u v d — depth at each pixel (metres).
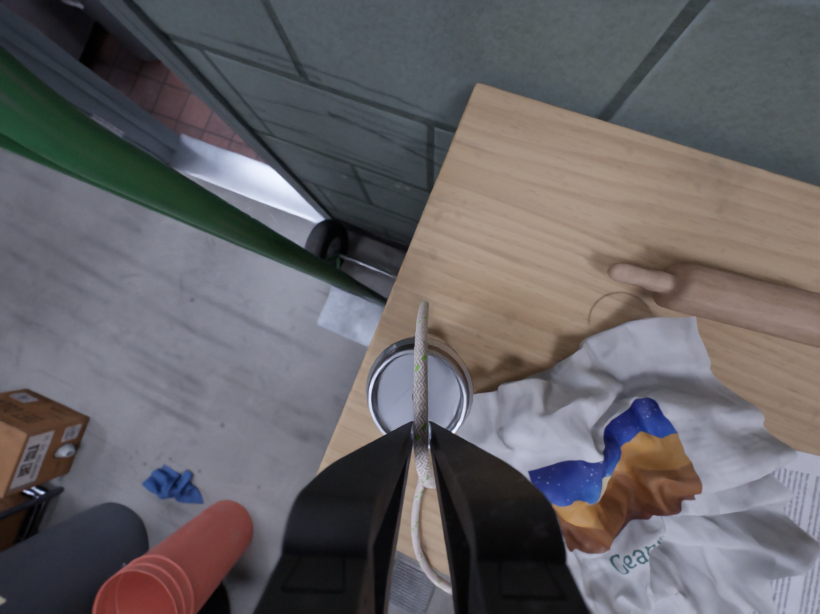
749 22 0.175
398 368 0.148
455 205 0.268
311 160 0.656
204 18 0.353
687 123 0.248
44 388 1.305
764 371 0.237
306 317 1.210
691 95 0.226
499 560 0.055
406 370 0.147
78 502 1.262
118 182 0.125
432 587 1.106
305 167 0.714
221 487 1.207
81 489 1.264
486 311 0.260
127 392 1.267
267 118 0.542
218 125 1.293
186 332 1.256
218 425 1.222
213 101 0.535
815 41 0.173
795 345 0.236
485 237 0.264
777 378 0.236
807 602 0.226
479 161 0.268
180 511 1.218
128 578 0.929
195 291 1.262
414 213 0.728
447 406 0.144
